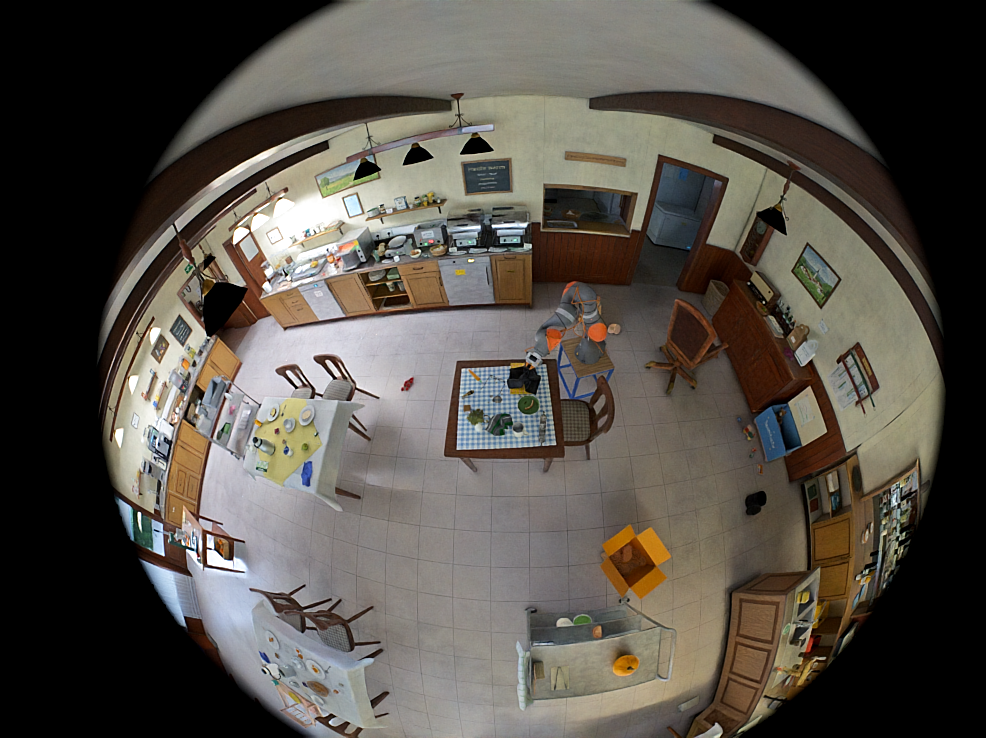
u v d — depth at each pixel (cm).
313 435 169.5
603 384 188.3
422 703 84.8
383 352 312.0
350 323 347.4
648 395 271.0
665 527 192.8
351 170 204.6
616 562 176.9
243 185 81.8
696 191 394.3
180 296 150.6
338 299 312.5
